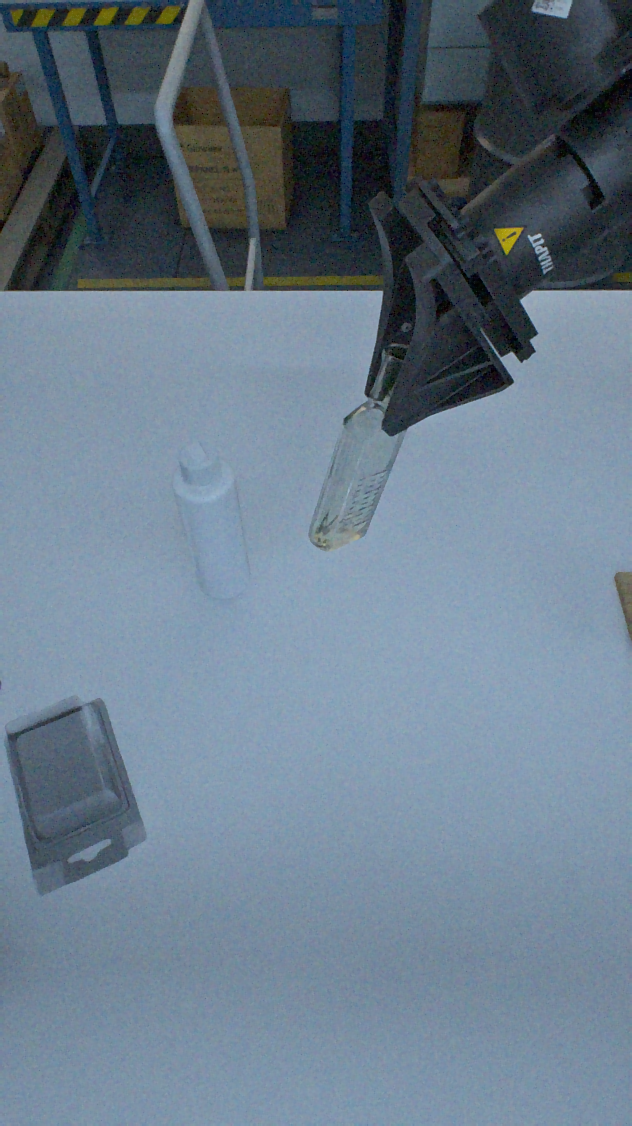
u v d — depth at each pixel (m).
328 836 0.526
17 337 0.890
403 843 0.522
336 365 0.845
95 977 0.475
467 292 0.341
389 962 0.477
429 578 0.661
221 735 0.574
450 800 0.540
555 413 0.788
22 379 0.842
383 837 0.525
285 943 0.485
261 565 0.674
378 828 0.529
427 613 0.638
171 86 0.974
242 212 2.468
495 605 0.642
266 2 1.916
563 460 0.746
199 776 0.555
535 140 1.654
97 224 2.435
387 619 0.635
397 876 0.509
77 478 0.745
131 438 0.779
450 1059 0.445
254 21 1.951
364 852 0.519
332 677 0.603
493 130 1.731
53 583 0.667
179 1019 0.460
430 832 0.526
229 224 2.508
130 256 2.428
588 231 0.348
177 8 1.929
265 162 2.324
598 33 0.302
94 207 2.404
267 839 0.526
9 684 0.605
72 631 0.635
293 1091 0.437
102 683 0.604
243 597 0.653
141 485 0.738
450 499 0.717
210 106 2.471
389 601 0.647
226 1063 0.446
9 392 0.829
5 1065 0.448
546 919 0.490
